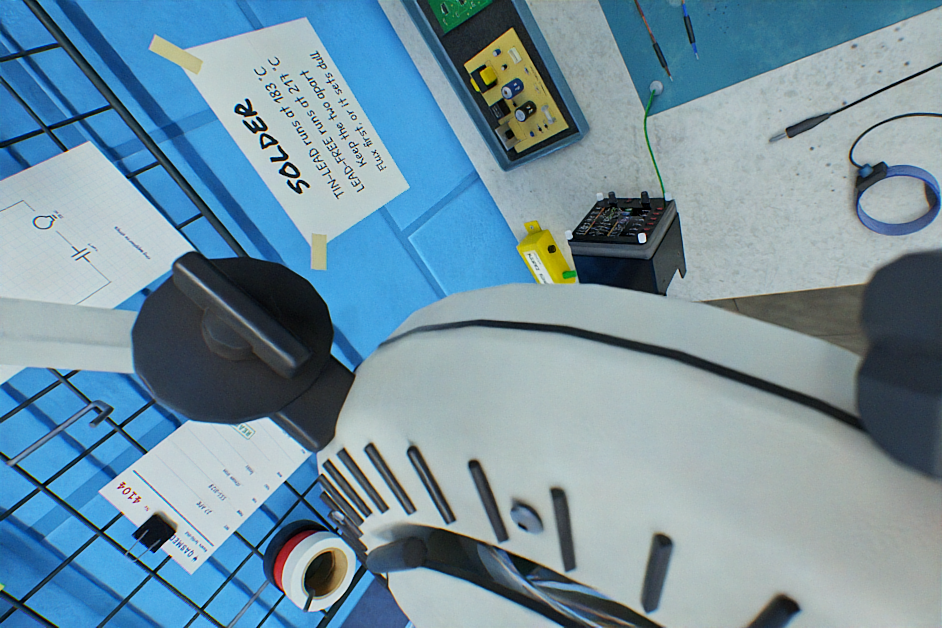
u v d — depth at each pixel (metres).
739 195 0.543
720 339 0.076
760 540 0.059
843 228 0.511
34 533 0.354
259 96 0.506
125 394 0.400
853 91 0.438
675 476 0.064
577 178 0.630
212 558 0.428
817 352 0.073
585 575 0.077
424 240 0.637
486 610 0.098
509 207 0.714
